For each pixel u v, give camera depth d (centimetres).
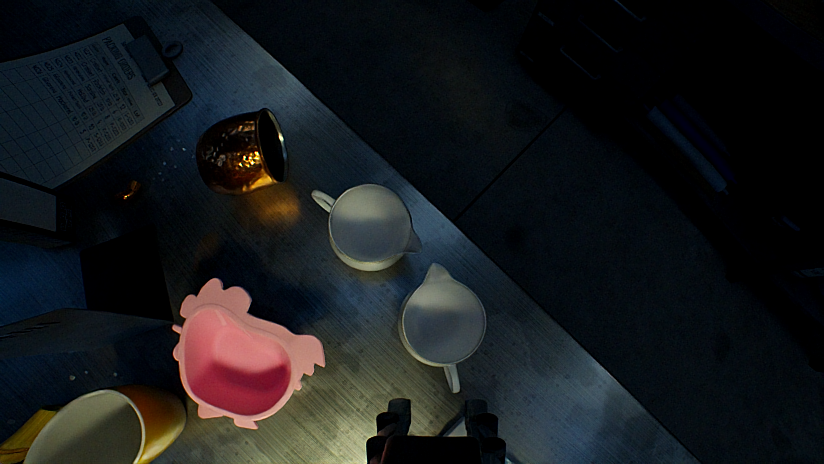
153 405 30.7
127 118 45.8
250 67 50.9
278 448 38.6
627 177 158.2
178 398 37.0
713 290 150.2
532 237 144.5
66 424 28.4
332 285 44.6
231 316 36.2
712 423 133.8
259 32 154.2
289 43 154.2
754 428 135.5
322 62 153.4
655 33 103.7
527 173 151.5
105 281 40.1
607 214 151.8
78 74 46.5
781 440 135.6
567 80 147.7
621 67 123.5
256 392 39.1
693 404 135.0
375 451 16.4
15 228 34.3
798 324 152.4
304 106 50.2
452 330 44.6
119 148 44.6
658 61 110.3
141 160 45.0
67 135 43.9
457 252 47.6
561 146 157.3
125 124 45.5
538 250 143.5
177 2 52.7
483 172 148.9
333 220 43.0
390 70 156.2
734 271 149.3
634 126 143.0
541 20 133.7
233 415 33.6
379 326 44.1
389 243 46.3
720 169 139.5
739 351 144.2
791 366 145.9
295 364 35.9
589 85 141.1
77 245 40.8
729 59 141.1
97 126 44.8
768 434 135.6
